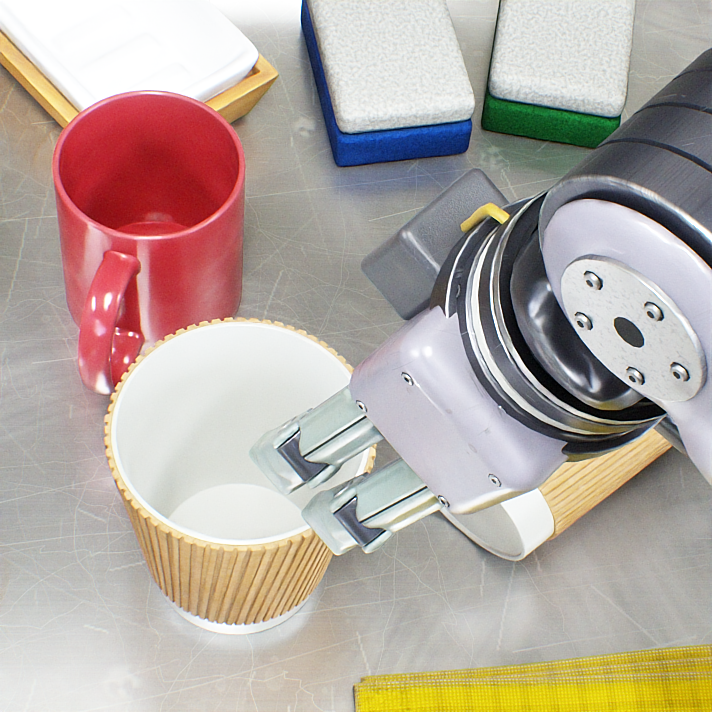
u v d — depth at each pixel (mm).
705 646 829
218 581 746
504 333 466
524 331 449
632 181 392
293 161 953
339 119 925
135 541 832
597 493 815
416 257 503
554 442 490
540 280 443
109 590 818
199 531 834
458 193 510
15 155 937
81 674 796
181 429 802
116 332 859
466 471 500
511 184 959
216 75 914
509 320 469
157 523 715
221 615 786
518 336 469
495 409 486
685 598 844
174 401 785
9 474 843
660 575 849
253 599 771
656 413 478
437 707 796
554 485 793
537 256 452
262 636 814
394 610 827
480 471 494
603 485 812
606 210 396
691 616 840
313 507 622
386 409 511
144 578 823
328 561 791
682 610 841
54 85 919
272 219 932
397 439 519
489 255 476
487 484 496
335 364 761
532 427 486
